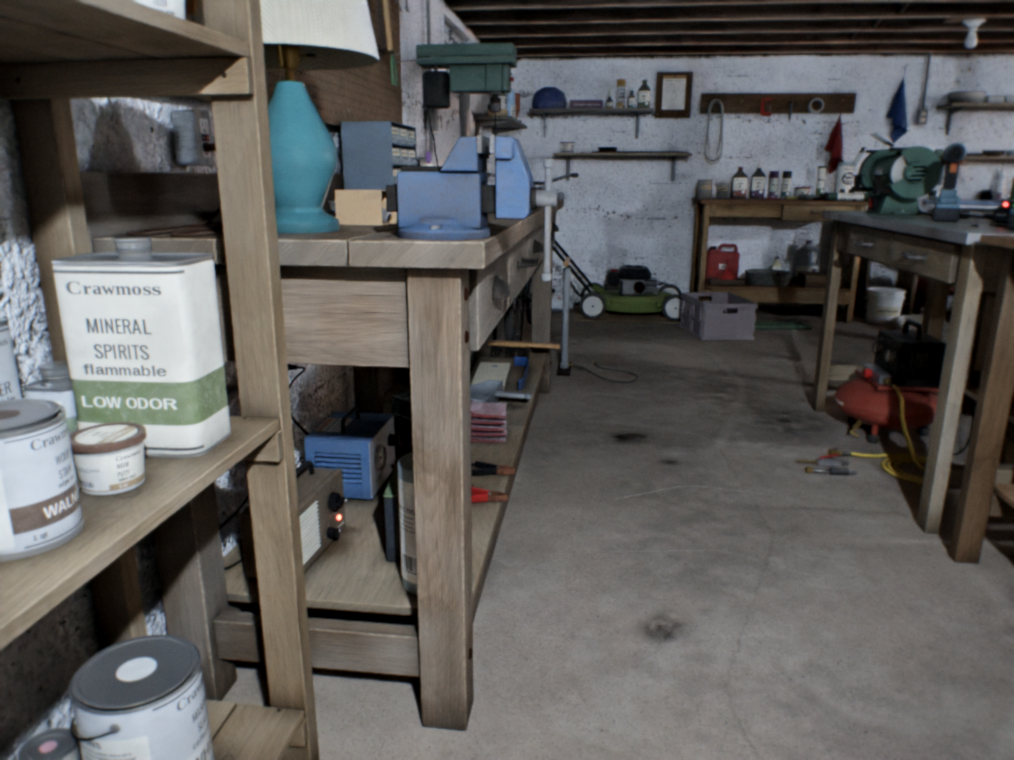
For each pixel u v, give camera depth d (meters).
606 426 3.051
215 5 0.946
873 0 3.662
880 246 2.519
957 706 1.432
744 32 4.502
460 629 1.310
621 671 1.539
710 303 5.085
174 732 0.990
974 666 1.550
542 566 1.955
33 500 0.681
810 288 5.200
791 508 2.299
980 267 1.924
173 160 1.428
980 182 5.380
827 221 5.577
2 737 1.053
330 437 1.843
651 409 3.275
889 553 2.022
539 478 2.525
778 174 5.439
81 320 0.895
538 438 2.909
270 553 1.156
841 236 2.990
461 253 1.092
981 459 1.890
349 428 1.909
